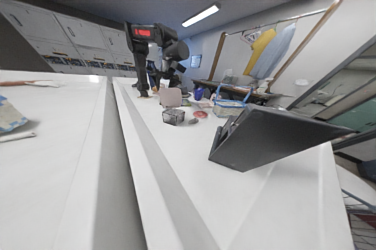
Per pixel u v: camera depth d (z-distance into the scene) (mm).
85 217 99
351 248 101
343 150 1351
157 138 315
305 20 1251
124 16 2329
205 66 2972
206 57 2819
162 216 106
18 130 275
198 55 3031
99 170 145
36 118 335
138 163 160
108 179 151
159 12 1969
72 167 201
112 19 2580
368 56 2049
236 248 126
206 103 720
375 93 2122
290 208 147
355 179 528
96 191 121
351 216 736
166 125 394
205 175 220
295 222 128
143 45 432
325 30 1161
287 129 114
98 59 2394
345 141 1341
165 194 132
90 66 2413
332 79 5159
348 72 4730
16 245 114
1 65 2295
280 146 136
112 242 102
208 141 332
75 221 96
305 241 108
